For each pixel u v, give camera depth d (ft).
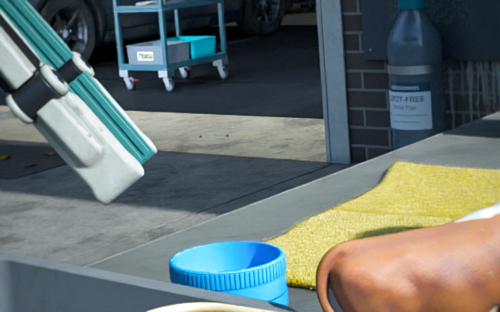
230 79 25.169
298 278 2.119
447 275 1.501
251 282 1.912
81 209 13.929
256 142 17.497
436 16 14.190
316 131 18.054
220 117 20.139
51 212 13.885
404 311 1.482
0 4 2.042
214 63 25.138
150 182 15.188
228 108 21.016
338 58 15.191
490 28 13.789
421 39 13.639
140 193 14.572
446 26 14.134
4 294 1.895
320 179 3.005
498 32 13.739
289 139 17.541
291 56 28.817
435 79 13.766
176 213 13.375
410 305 1.483
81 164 1.833
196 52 24.607
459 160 3.116
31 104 1.793
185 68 25.771
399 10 14.482
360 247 1.498
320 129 18.206
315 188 2.912
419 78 13.705
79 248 12.140
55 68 2.072
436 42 13.722
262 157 16.317
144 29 30.808
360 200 2.685
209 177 15.226
